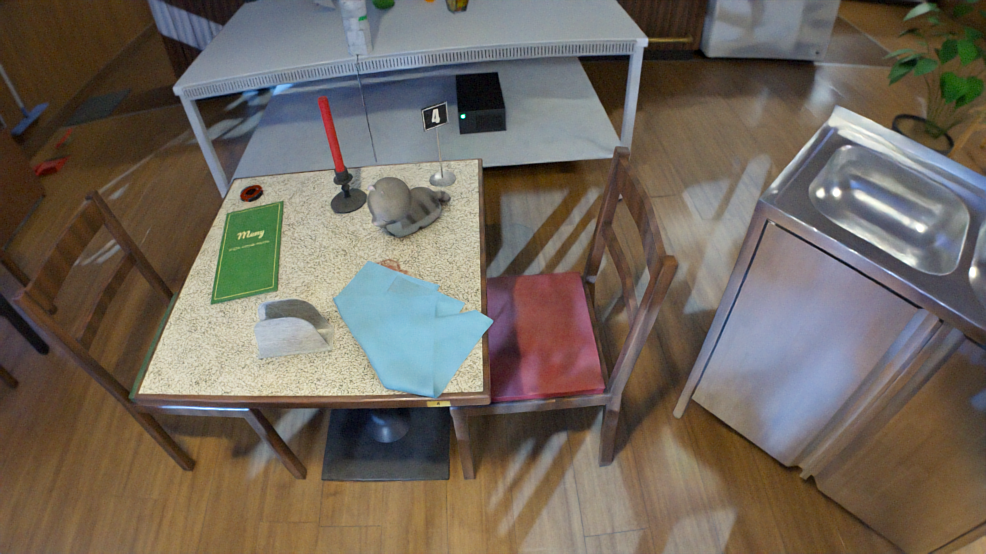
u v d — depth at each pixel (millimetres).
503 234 2263
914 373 922
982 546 1190
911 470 998
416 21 2011
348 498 1484
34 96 3096
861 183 1201
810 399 1152
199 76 1810
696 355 1790
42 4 3090
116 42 4072
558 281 1439
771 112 2951
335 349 966
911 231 1128
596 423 1633
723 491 1440
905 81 3339
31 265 2276
